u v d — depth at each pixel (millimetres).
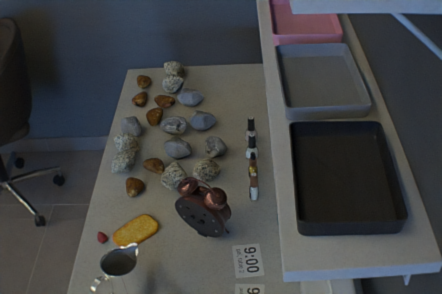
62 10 2223
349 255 675
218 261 1147
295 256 681
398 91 848
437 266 658
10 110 1942
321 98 951
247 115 1562
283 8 1259
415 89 758
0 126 1932
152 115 1543
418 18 720
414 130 772
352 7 437
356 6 436
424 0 429
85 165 2613
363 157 819
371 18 998
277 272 1115
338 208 737
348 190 764
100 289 1100
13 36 1906
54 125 2621
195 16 2244
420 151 747
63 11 2226
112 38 2313
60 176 2484
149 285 1105
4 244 2217
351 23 1189
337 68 1029
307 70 1028
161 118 1575
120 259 1082
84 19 2252
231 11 2227
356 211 730
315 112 894
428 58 692
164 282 1110
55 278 2065
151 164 1372
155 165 1369
